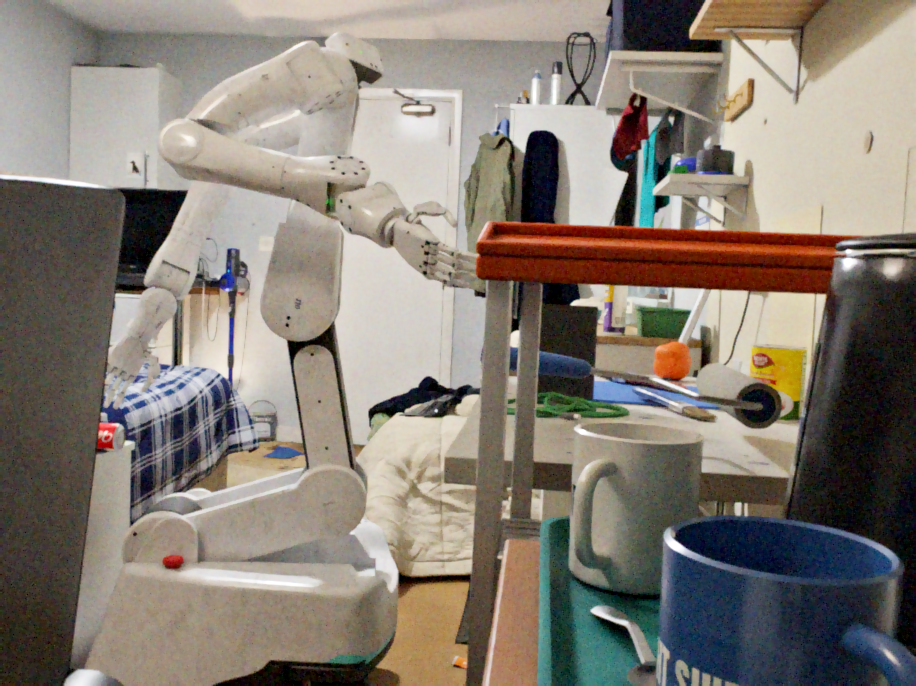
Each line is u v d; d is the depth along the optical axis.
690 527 0.352
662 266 0.752
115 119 4.907
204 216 2.084
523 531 0.814
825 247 0.841
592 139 4.072
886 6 1.097
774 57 1.649
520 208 4.124
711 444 1.014
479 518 0.779
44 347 0.579
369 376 5.186
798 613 0.285
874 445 0.449
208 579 1.735
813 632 0.285
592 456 0.551
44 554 0.615
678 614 0.313
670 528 0.339
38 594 0.610
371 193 1.563
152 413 2.940
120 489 2.125
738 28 1.477
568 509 2.193
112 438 2.021
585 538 0.516
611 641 0.475
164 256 2.049
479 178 4.243
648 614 0.518
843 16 1.261
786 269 0.743
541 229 0.871
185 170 1.623
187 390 3.269
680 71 2.190
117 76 4.891
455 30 4.826
